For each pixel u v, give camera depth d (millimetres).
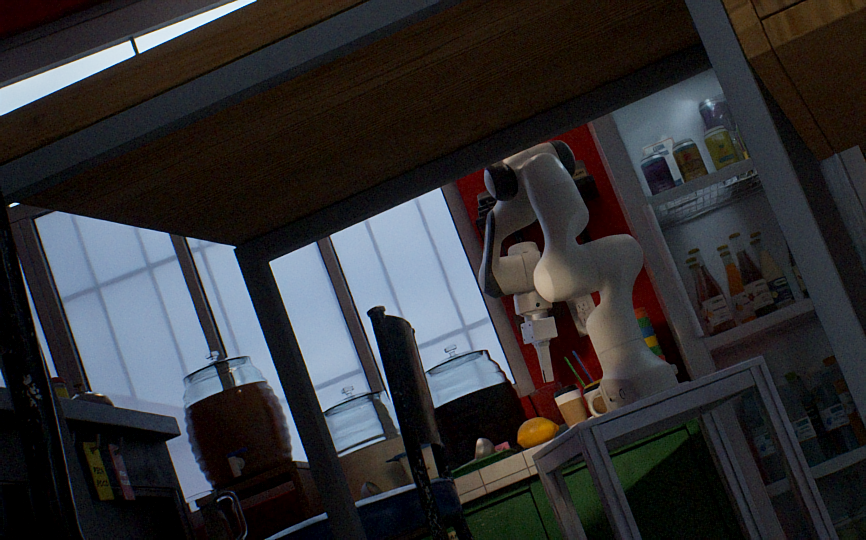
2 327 1048
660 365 3581
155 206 1462
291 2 1195
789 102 1305
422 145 1601
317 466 1645
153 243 4746
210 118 1299
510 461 3953
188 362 4676
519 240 4513
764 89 1609
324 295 4704
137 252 4742
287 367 1664
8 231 1087
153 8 4854
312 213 1685
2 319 1054
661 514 3944
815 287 1098
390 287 4704
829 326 1093
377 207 1668
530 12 1349
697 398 3502
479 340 4668
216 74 1199
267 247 1684
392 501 2477
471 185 4675
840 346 1090
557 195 3747
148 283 4723
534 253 4204
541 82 1552
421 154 1630
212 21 1205
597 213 4651
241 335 4688
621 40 1522
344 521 1632
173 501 2842
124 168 1335
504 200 3889
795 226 1106
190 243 4743
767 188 1113
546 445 3636
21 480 2226
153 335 4694
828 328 1093
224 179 1463
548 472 3688
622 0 1411
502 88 1522
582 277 3668
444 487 2573
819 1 1121
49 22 4853
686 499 3950
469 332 4673
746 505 3842
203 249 4739
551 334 4235
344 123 1441
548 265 3664
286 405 4646
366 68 1326
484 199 4446
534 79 1534
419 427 2536
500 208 4052
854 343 1089
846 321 1092
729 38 1131
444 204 4747
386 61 1328
